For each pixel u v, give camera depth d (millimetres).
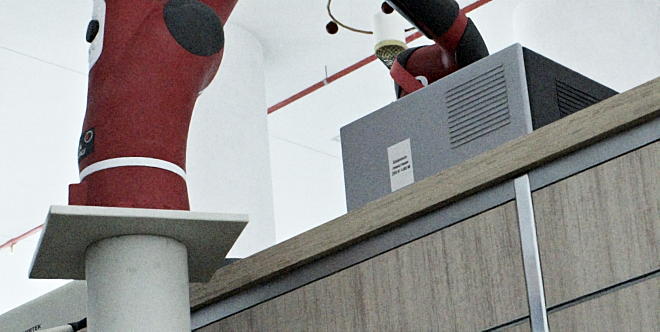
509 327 1733
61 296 2534
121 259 1797
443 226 1824
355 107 9002
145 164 1840
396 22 5380
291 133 9230
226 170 7467
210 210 7342
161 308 1796
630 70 7690
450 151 2034
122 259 1797
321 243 1930
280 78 8486
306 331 1939
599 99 2136
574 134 1705
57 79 8110
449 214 1821
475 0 7937
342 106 8962
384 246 1879
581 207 1699
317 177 9969
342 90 8752
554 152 1719
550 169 1736
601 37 7716
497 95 1999
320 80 8584
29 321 2579
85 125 1872
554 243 1714
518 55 1990
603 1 7784
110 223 1766
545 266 1716
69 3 7367
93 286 1802
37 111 8442
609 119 1678
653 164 1648
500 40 8428
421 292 1827
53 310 2542
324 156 9647
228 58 7697
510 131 1974
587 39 7715
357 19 7950
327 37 8095
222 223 1818
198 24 1945
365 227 1886
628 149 1672
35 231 9868
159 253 1818
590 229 1686
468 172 1795
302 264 1962
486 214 1785
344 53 8305
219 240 1873
